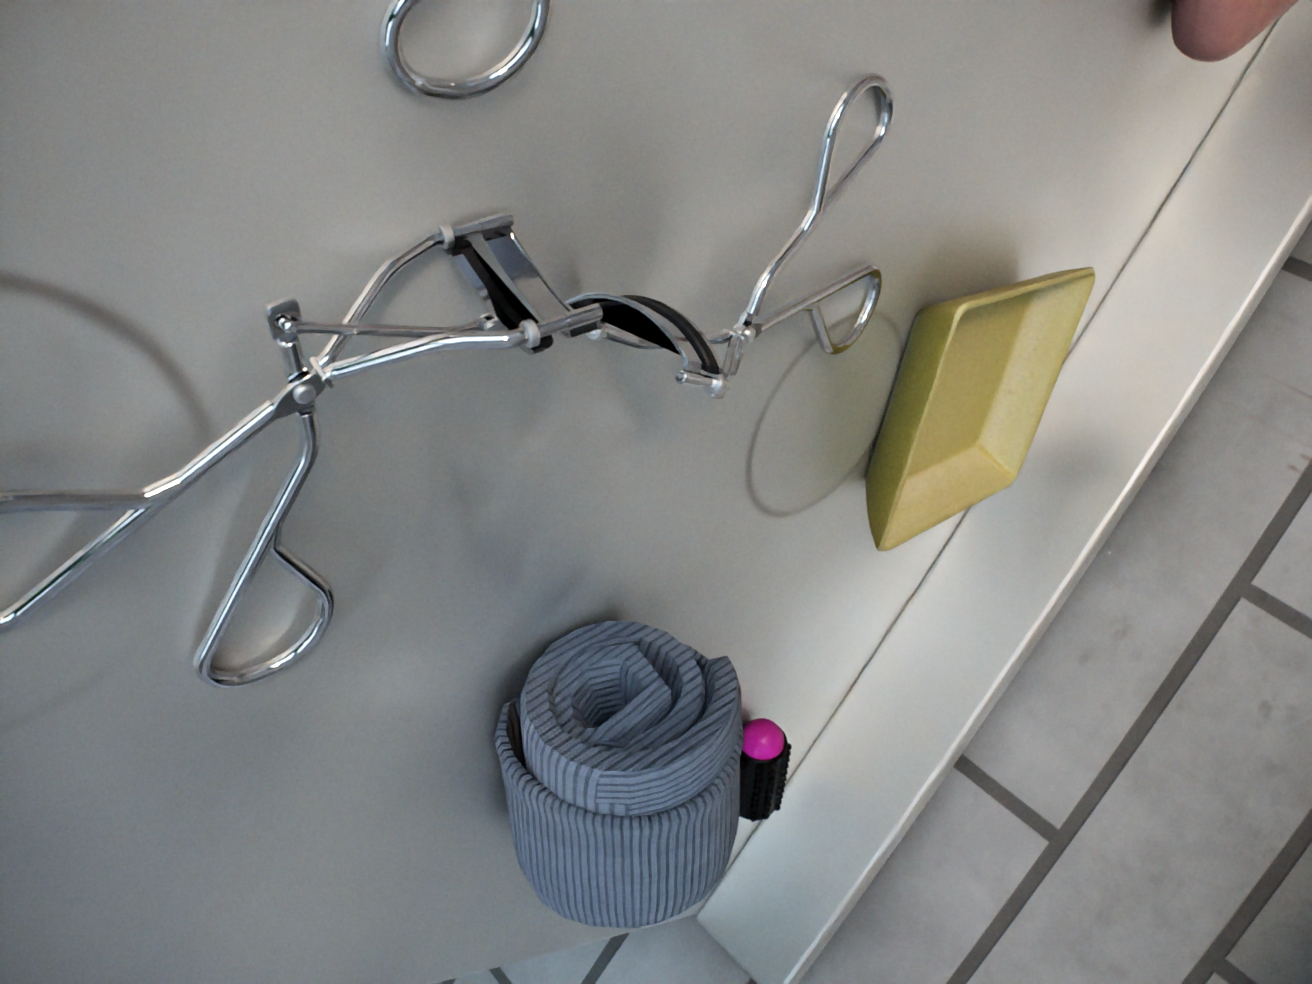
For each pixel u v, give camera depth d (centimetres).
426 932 28.5
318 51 14.2
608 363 21.8
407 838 25.5
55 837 17.8
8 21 11.4
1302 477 35.9
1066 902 37.0
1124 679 37.7
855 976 40.5
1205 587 36.9
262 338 15.9
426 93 15.4
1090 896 36.6
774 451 28.3
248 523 17.5
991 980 37.7
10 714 15.9
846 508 33.2
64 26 11.8
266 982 24.4
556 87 17.3
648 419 23.7
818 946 40.2
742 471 27.7
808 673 38.0
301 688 20.3
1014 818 38.7
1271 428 36.8
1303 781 33.8
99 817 18.3
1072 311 33.5
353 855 24.3
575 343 20.8
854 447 31.4
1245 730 35.1
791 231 23.9
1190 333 37.6
